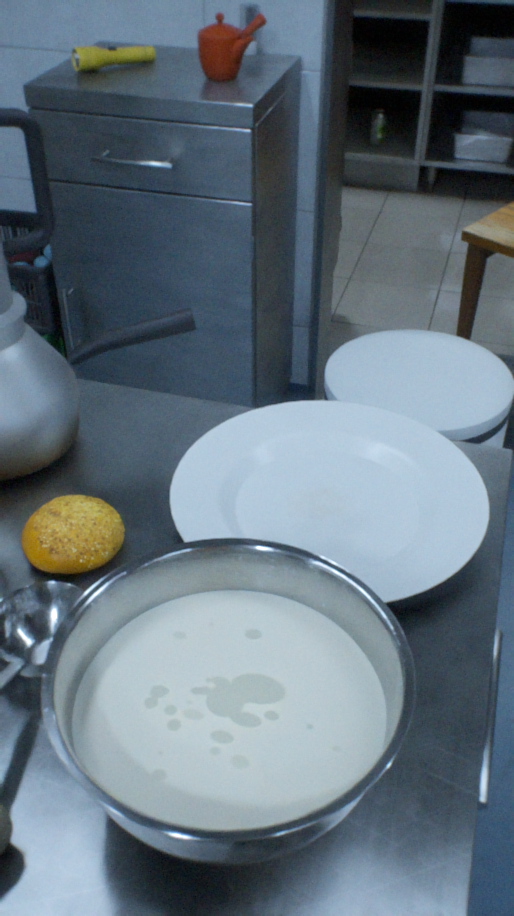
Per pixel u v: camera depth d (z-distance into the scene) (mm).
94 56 1704
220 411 823
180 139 1637
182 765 470
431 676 583
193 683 512
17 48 1994
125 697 504
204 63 1657
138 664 523
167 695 505
